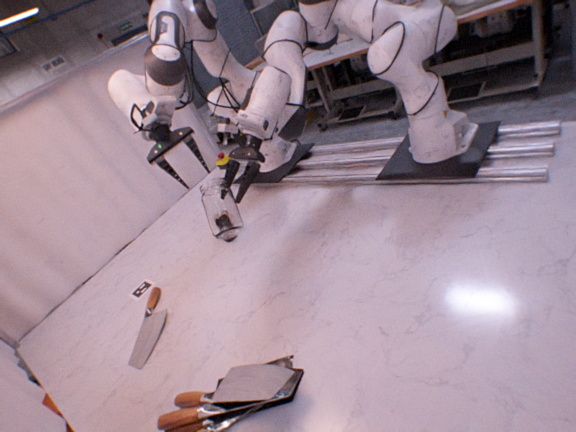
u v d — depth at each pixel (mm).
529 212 821
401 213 1015
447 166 1031
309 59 3916
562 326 603
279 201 1388
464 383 600
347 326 793
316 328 826
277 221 1277
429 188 1048
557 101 2656
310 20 1074
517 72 3274
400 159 1172
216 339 941
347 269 933
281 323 885
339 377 706
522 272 712
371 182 1195
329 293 894
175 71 863
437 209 963
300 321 864
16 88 6345
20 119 1382
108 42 7427
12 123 1364
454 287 752
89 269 1594
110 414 896
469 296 721
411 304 766
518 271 717
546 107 2657
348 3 1027
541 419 519
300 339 821
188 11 1131
